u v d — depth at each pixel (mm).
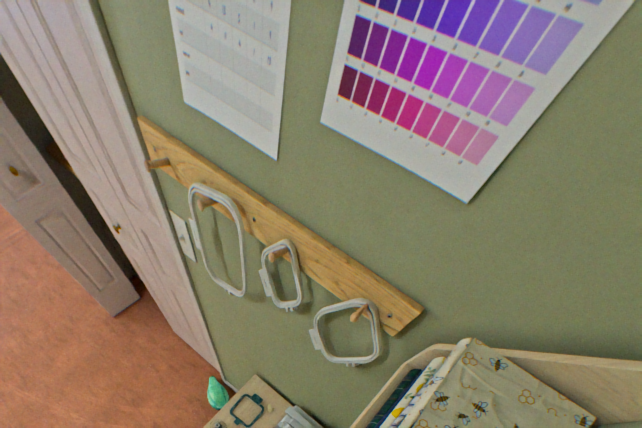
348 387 573
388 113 194
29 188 1090
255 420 946
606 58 126
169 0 242
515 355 243
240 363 1103
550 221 178
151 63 307
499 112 159
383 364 426
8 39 525
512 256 207
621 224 159
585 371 211
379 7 161
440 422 221
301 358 632
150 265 1022
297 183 290
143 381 1805
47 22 415
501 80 150
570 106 142
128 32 297
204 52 254
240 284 567
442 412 224
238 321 745
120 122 468
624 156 142
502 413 223
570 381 224
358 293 334
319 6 179
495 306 243
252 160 309
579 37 126
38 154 1030
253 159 307
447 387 230
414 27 158
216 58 251
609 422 227
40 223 1205
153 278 1154
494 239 207
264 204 335
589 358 208
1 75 969
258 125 271
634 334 191
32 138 1137
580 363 209
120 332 1906
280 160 284
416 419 226
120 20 293
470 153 180
